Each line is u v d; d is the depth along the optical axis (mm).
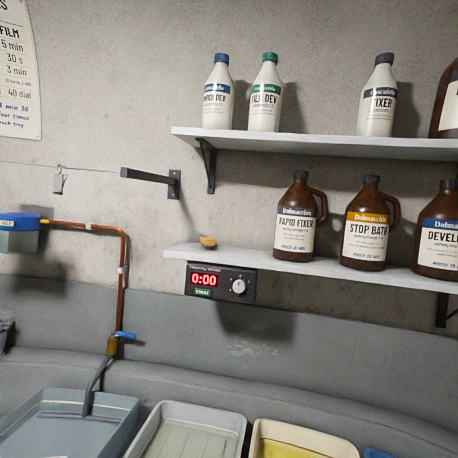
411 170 929
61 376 1042
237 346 1034
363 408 958
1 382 1069
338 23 935
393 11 913
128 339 1094
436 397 950
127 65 1043
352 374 981
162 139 1042
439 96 805
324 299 994
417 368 951
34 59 1087
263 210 1005
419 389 955
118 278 1101
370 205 806
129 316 1088
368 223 802
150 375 1015
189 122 1024
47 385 1050
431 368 945
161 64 1025
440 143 732
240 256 858
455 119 764
